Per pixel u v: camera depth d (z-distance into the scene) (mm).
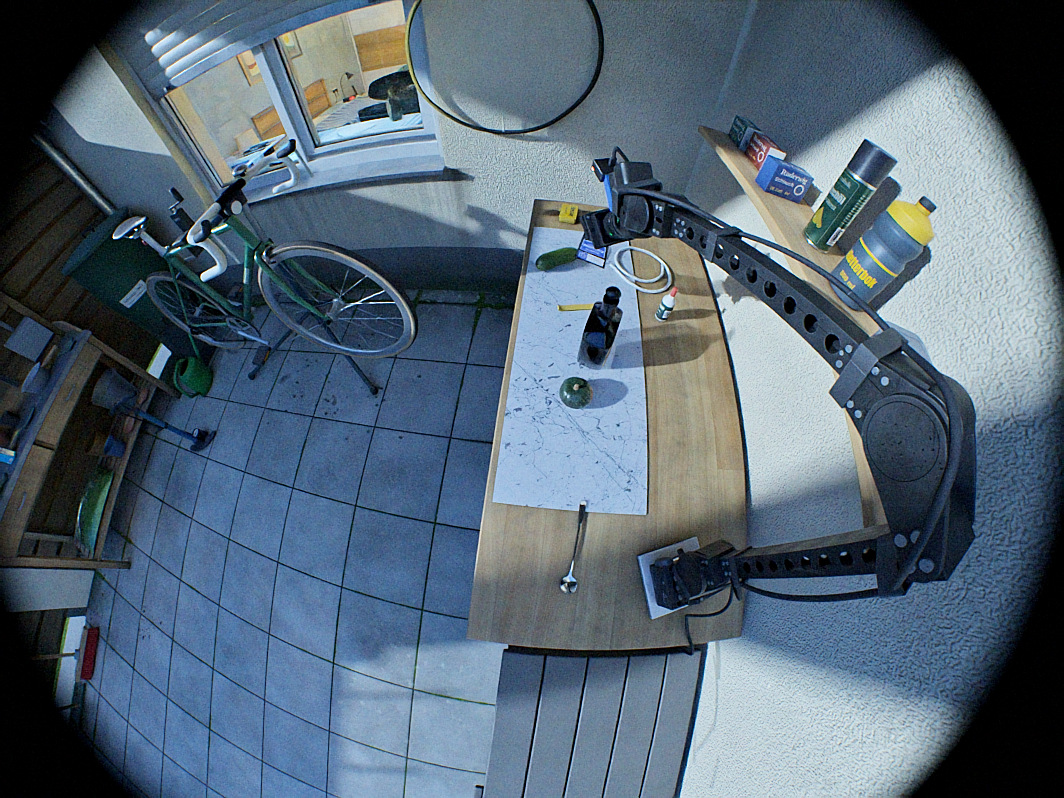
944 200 164
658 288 879
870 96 216
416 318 1084
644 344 793
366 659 1057
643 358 776
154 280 847
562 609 545
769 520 550
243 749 729
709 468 657
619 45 618
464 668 1068
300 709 896
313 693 946
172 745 632
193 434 1408
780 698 331
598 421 704
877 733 149
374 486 1402
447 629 1143
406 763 831
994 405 135
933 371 101
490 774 475
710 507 620
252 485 1372
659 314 808
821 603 340
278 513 1320
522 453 675
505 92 828
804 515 447
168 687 788
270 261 800
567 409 716
